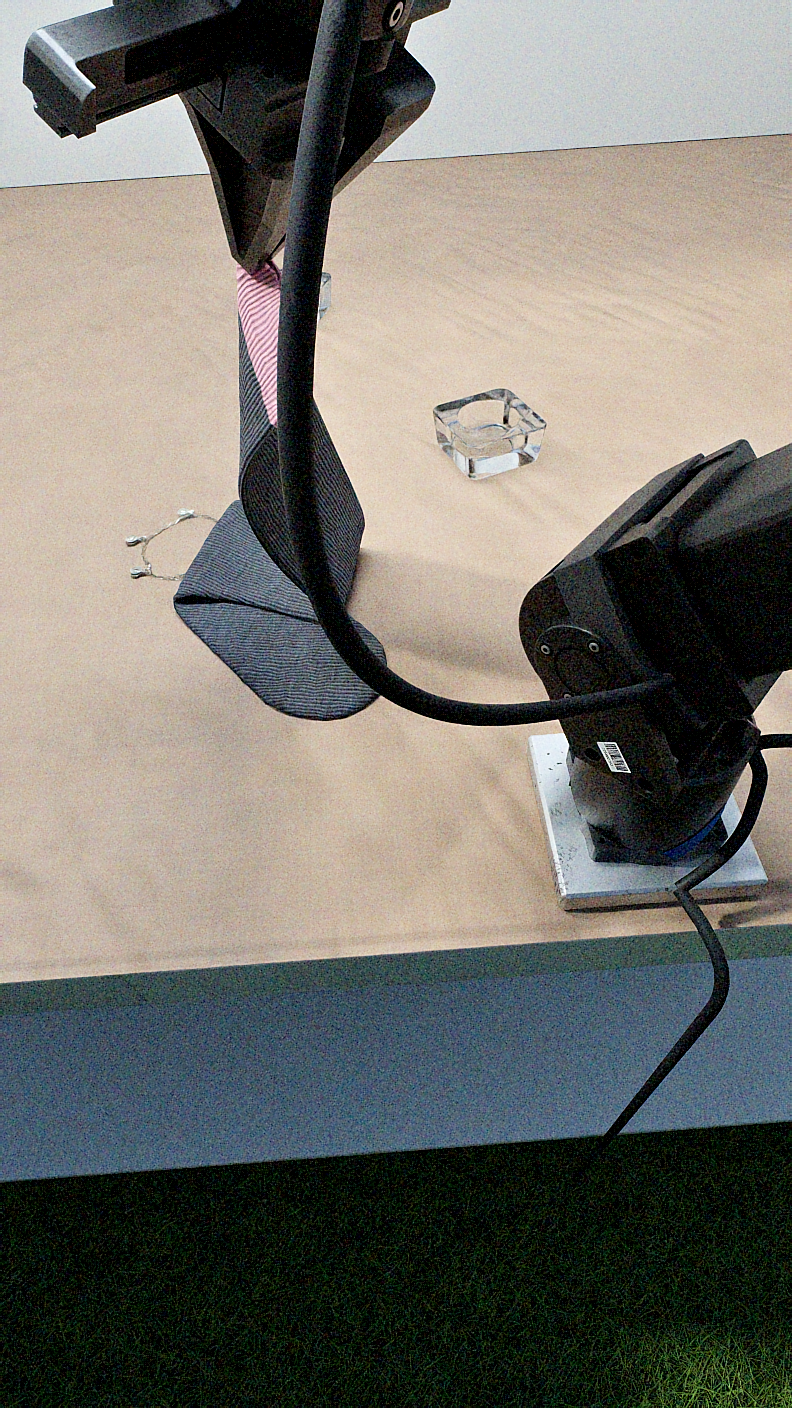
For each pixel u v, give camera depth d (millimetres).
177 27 178
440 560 455
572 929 305
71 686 402
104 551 474
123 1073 870
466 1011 898
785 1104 821
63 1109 849
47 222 867
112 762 368
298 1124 829
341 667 397
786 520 178
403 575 448
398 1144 813
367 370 610
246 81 191
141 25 174
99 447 553
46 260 792
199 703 390
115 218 866
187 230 831
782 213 790
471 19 859
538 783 336
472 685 390
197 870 329
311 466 112
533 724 373
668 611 211
